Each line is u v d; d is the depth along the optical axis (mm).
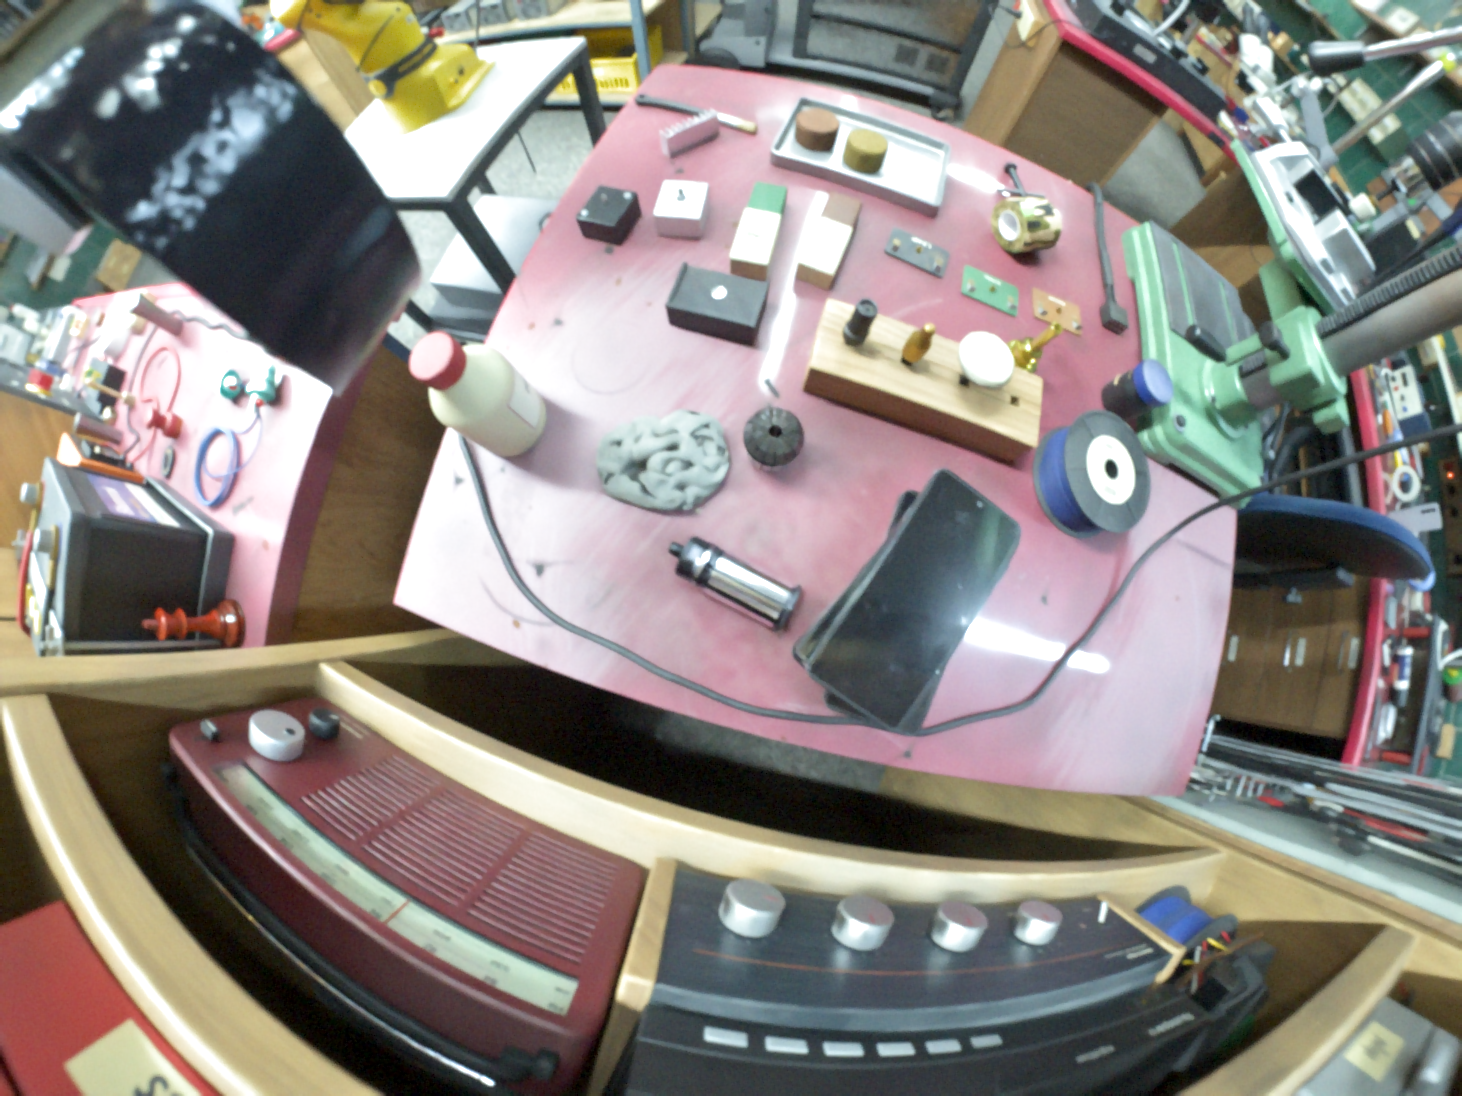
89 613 120
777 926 173
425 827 168
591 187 378
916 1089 81
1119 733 321
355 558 394
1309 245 136
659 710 1092
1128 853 334
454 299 955
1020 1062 85
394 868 133
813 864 218
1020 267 373
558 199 1268
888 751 321
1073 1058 78
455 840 173
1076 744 320
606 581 334
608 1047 114
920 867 220
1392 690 302
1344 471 465
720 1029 110
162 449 295
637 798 236
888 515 342
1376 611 352
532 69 504
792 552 338
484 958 115
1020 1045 96
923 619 280
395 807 170
